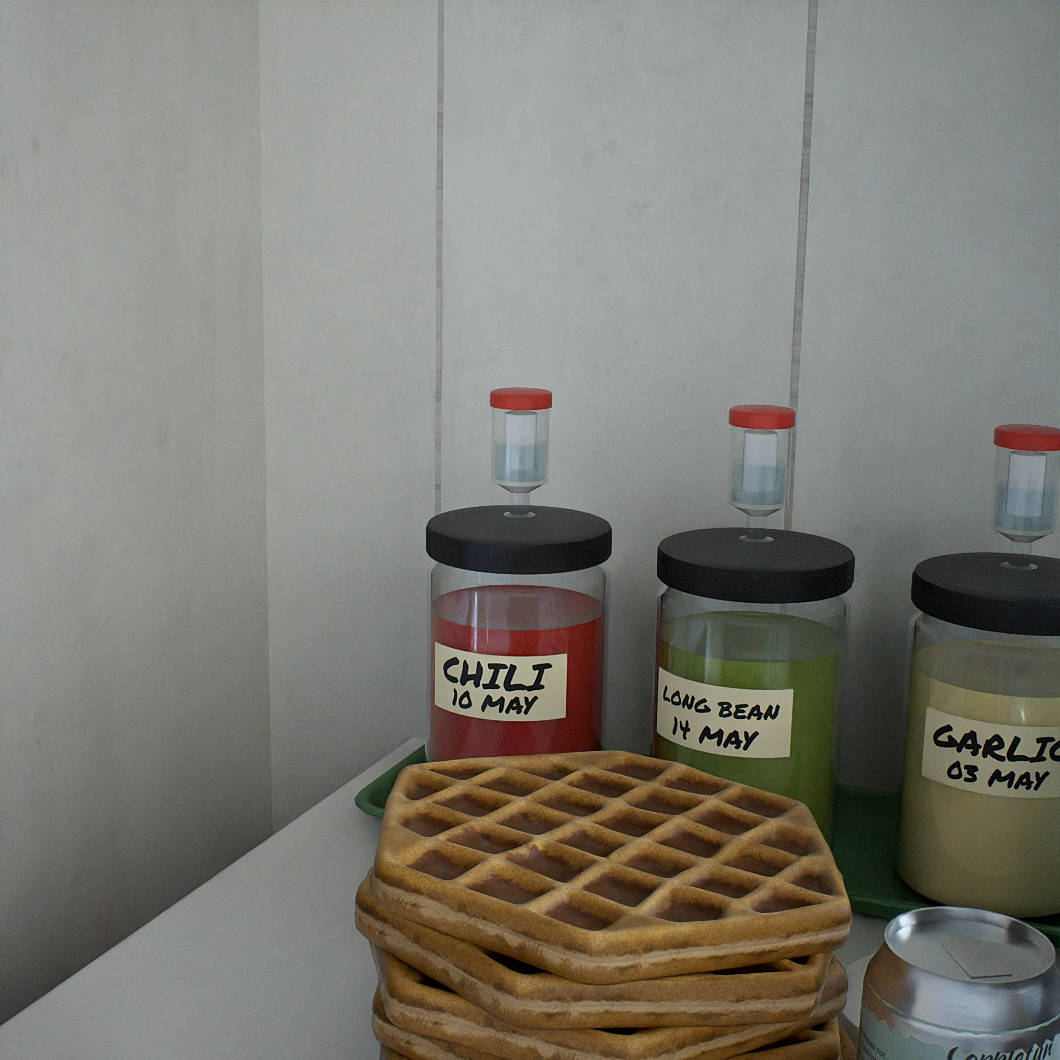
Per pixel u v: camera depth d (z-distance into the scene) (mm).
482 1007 546
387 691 1145
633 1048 536
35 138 887
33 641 929
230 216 1074
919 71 929
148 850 1057
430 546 908
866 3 933
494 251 1048
